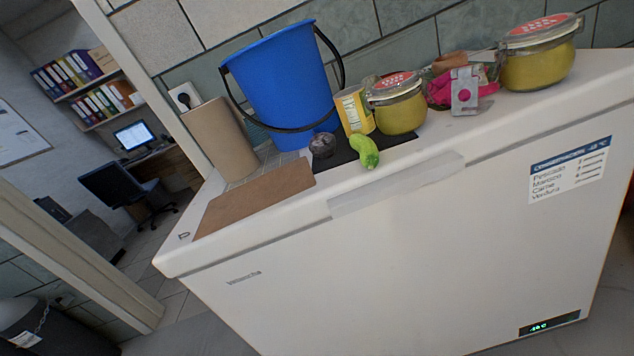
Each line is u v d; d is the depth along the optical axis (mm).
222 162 625
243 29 830
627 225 994
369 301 619
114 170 2567
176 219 2962
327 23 846
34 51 2861
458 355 810
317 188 460
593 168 482
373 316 653
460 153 429
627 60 406
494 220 524
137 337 1565
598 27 940
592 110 414
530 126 417
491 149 432
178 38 824
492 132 416
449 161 400
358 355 745
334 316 635
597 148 459
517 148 442
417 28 881
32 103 2735
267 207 475
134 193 2739
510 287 651
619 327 767
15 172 2355
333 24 849
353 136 497
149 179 3732
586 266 639
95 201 2983
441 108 530
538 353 790
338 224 487
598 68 421
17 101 2603
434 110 542
